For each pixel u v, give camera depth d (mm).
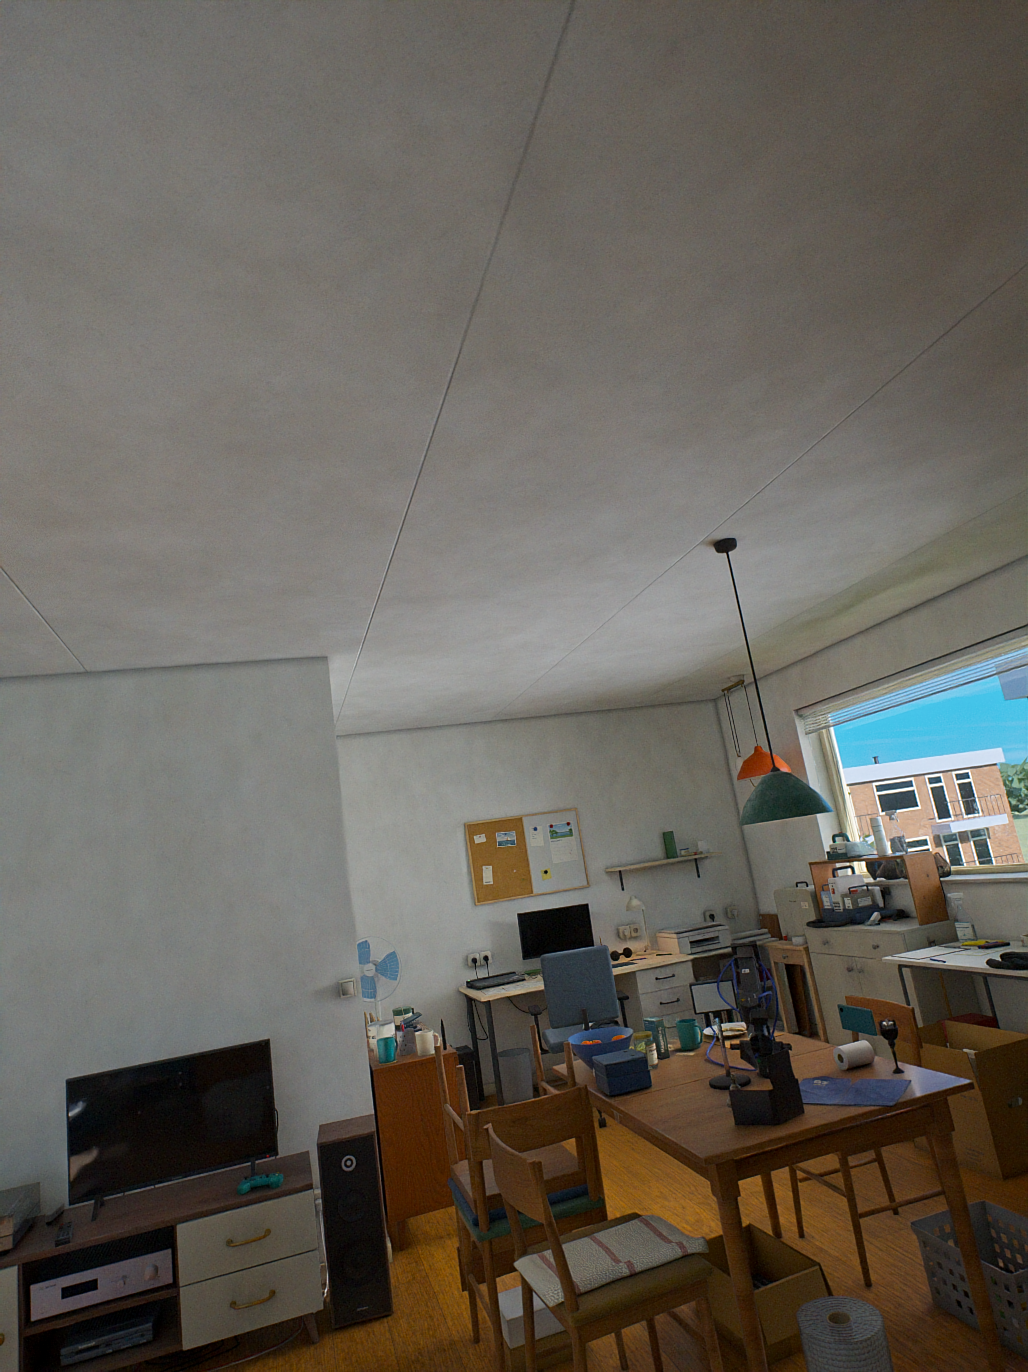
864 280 1770
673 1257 2133
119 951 3414
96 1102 3048
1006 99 1361
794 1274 2481
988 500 3217
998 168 1509
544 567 3209
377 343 1733
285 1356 2818
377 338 1717
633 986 5533
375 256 1493
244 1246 2836
